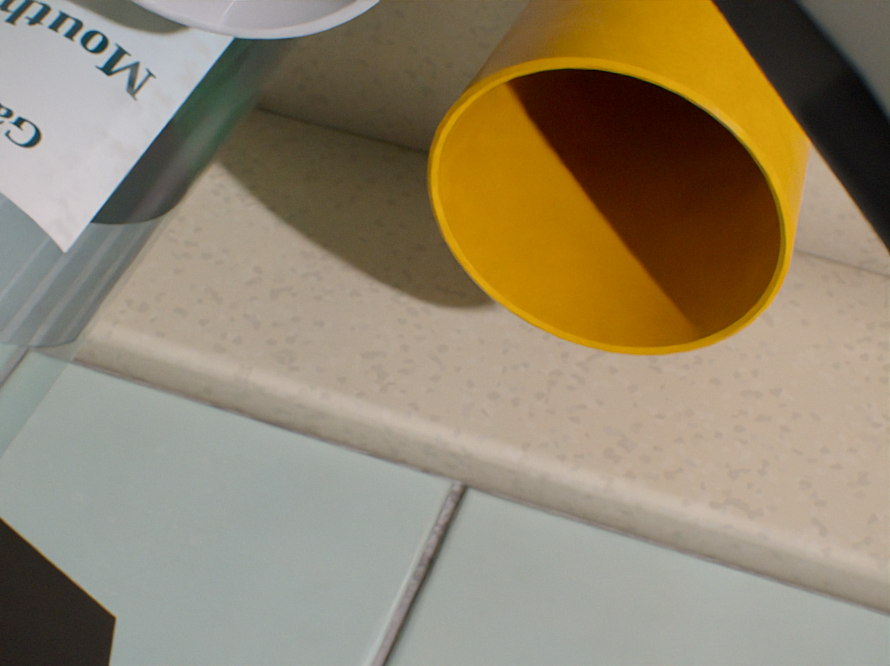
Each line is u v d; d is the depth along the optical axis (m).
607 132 0.344
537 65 0.268
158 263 0.378
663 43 0.268
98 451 0.352
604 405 0.351
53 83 0.279
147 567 0.330
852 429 0.348
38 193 0.266
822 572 0.329
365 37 0.392
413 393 0.352
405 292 0.374
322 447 0.355
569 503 0.343
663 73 0.262
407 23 0.385
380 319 0.367
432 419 0.347
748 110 0.267
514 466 0.342
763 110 0.271
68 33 0.287
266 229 0.388
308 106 0.415
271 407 0.358
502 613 0.325
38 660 0.079
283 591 0.327
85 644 0.084
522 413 0.349
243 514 0.341
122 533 0.336
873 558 0.324
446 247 0.385
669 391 0.355
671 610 0.327
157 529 0.337
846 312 0.374
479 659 0.318
